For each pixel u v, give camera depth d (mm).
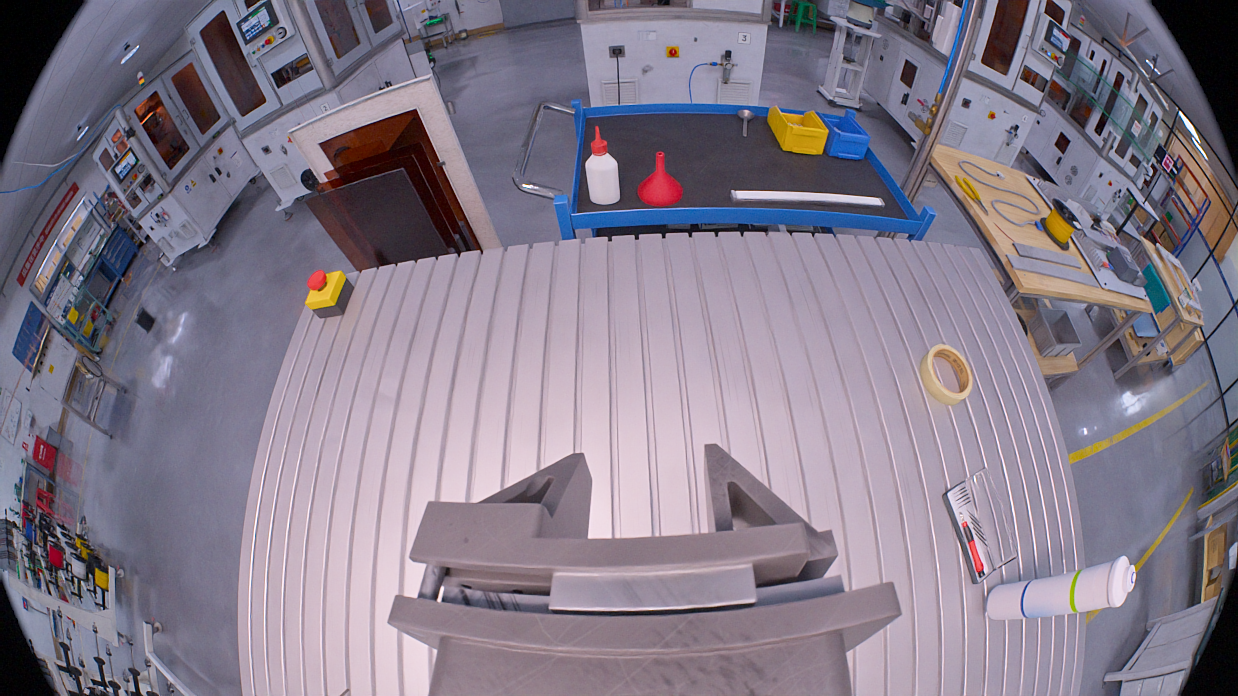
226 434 1471
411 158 793
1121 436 1027
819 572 95
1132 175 1136
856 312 570
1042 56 924
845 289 592
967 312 557
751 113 908
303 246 2116
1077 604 165
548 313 614
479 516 86
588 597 71
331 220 854
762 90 2636
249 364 1677
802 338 562
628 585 72
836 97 2503
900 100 2080
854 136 754
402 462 504
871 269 621
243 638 358
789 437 486
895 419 482
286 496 482
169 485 1326
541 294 623
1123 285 589
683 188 768
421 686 357
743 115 920
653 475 490
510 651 64
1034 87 1167
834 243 643
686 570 73
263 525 457
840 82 2830
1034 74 1180
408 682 358
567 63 3126
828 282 601
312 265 1996
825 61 3148
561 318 598
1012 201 773
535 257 664
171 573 1064
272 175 1998
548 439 509
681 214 709
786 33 3698
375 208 846
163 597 979
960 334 537
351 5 1435
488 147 2373
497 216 1980
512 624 66
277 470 504
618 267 638
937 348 501
